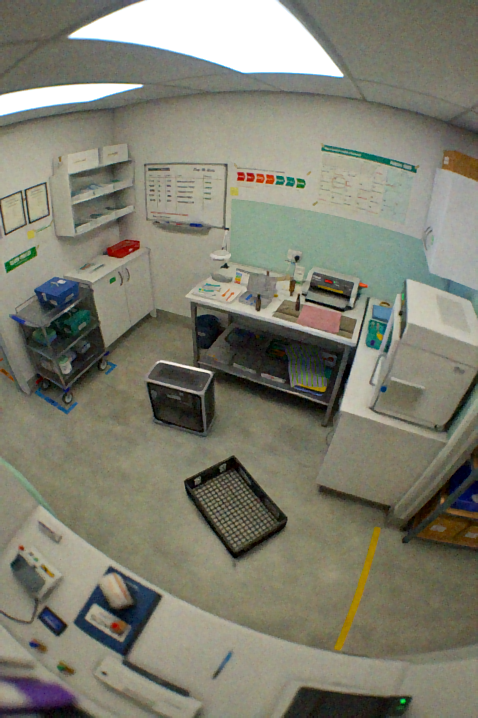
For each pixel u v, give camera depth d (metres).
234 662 0.690
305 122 1.915
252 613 1.475
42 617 0.676
